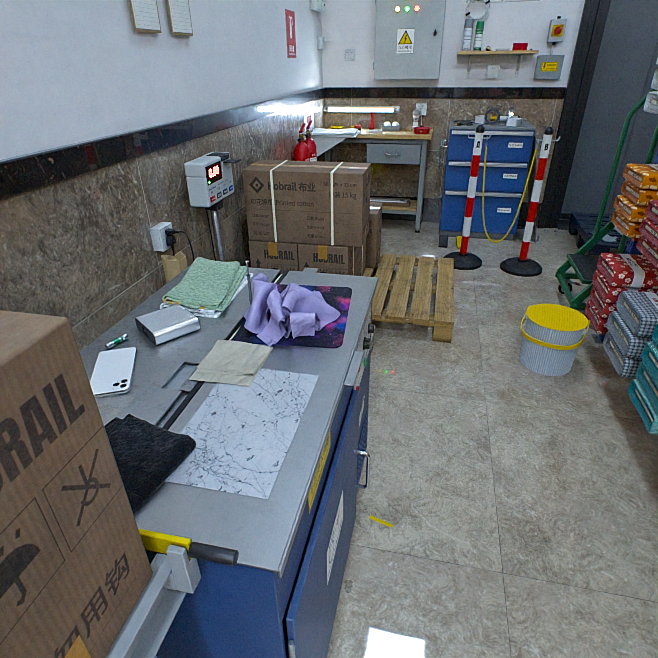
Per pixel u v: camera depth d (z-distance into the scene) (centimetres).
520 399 203.1
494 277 316.2
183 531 61.6
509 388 210.0
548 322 210.3
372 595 129.6
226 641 70.6
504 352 235.6
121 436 75.0
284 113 299.8
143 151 160.5
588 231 346.4
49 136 125.2
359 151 409.3
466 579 133.2
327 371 92.9
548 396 204.7
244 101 243.6
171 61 176.5
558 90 355.4
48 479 38.4
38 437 36.9
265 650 69.4
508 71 358.8
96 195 141.9
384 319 245.8
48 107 124.0
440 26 341.0
